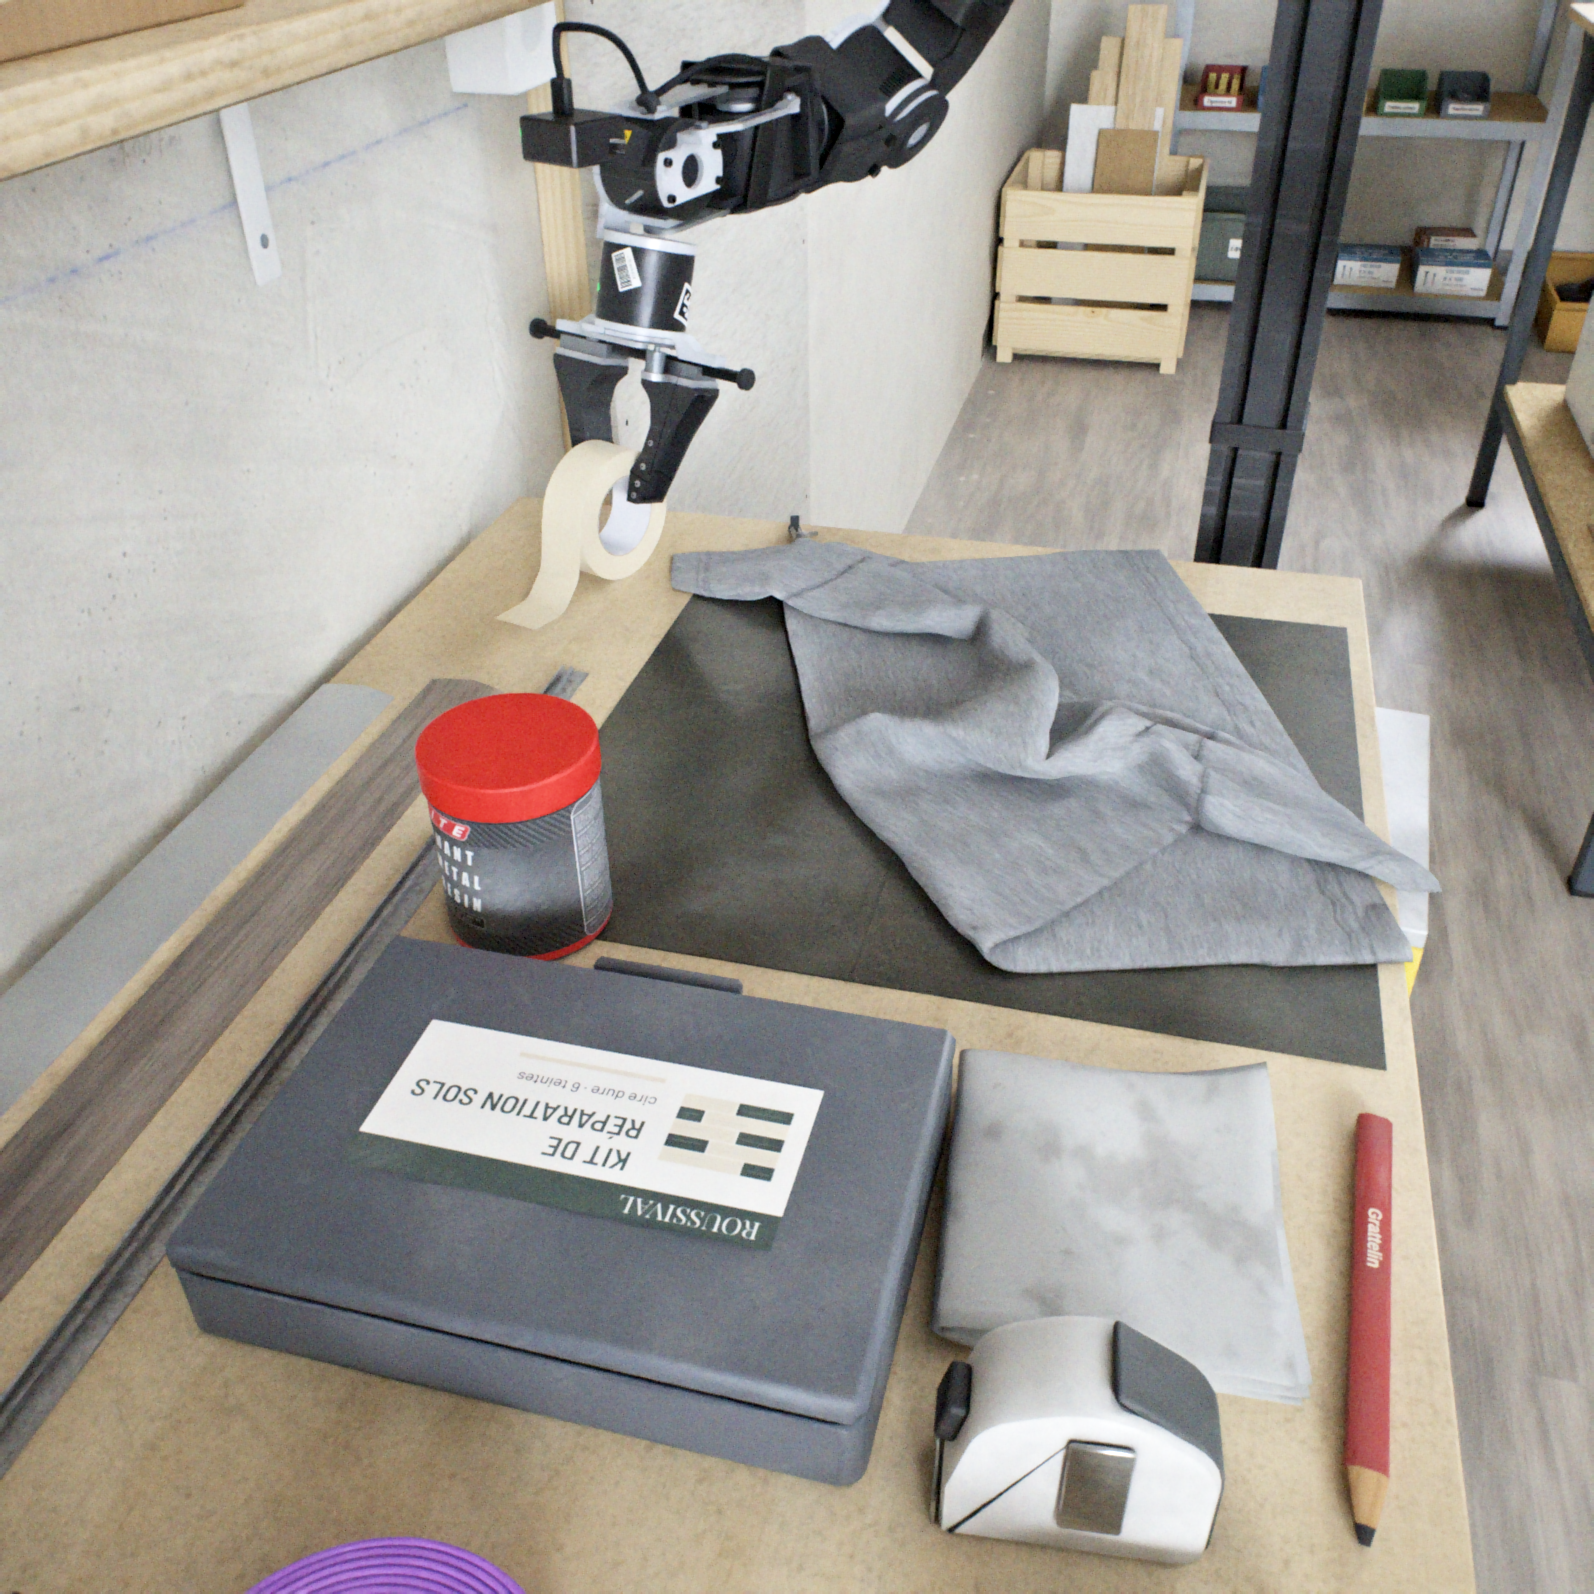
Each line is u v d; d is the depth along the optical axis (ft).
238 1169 1.609
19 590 2.083
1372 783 2.454
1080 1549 1.392
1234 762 2.425
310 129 2.605
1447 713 7.242
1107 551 3.179
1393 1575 1.381
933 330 9.181
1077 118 11.658
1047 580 3.067
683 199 2.836
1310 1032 1.971
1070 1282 1.614
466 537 3.398
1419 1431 1.500
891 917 2.180
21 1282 1.671
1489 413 8.960
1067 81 13.134
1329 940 2.112
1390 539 8.874
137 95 1.214
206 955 2.109
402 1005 1.821
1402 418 10.511
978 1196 1.683
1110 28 12.818
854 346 7.073
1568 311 11.437
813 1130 1.645
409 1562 1.321
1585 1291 4.498
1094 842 2.301
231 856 2.317
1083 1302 1.598
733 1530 1.425
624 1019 1.795
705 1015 1.799
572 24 2.602
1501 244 12.972
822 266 6.268
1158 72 11.346
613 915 2.192
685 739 2.589
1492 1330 4.390
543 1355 1.468
